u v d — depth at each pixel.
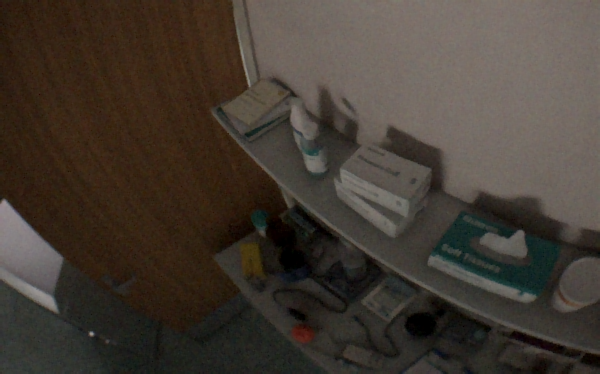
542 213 0.531
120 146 0.716
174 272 0.860
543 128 0.491
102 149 0.656
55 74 0.525
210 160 1.047
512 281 0.394
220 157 1.088
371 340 0.727
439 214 0.626
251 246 1.026
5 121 0.362
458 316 0.819
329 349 0.674
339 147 0.818
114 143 0.697
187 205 0.951
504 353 0.596
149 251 0.768
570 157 0.468
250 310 1.257
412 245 0.552
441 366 0.604
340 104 0.827
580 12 0.409
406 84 0.657
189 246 0.947
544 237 0.531
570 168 0.472
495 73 0.524
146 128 0.805
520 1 0.464
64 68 0.552
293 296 0.885
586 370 0.416
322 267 1.041
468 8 0.522
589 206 0.458
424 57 0.608
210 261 1.045
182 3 0.882
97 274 0.530
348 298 0.886
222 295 1.102
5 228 0.445
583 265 0.383
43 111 0.483
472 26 0.527
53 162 0.491
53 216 0.445
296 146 0.809
